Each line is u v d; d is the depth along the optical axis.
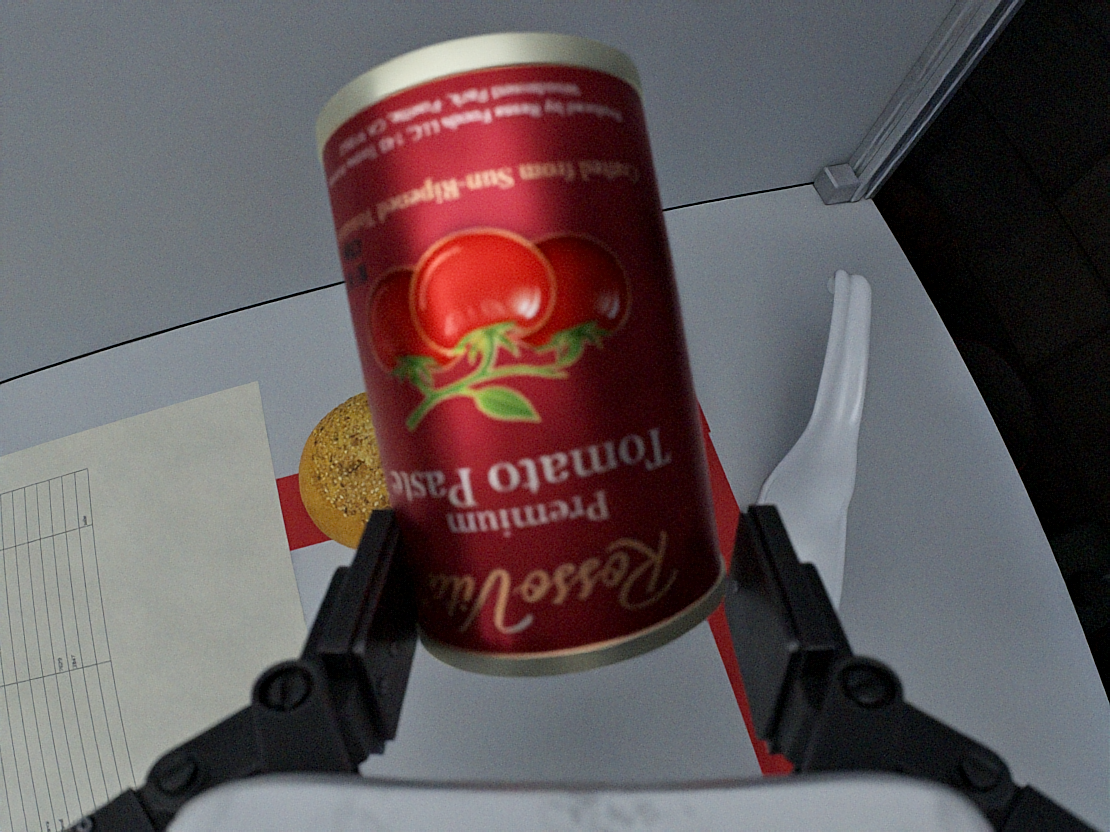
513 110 0.101
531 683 0.261
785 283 0.344
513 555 0.109
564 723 0.257
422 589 0.123
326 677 0.101
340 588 0.120
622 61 0.114
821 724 0.084
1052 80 0.812
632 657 0.111
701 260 0.345
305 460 0.263
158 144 0.203
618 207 0.110
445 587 0.117
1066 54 0.772
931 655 0.277
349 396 0.300
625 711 0.260
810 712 0.093
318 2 0.177
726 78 0.267
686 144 0.304
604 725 0.257
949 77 0.273
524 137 0.102
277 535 0.274
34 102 0.166
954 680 0.273
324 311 0.315
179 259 0.262
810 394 0.321
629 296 0.111
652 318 0.115
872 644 0.277
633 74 0.118
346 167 0.112
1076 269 0.883
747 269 0.345
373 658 0.104
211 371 0.299
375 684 0.105
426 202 0.104
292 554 0.272
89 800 0.224
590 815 0.062
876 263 0.356
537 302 0.104
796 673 0.098
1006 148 0.944
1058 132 0.835
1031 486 1.090
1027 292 0.994
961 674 0.274
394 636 0.118
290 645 0.258
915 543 0.297
